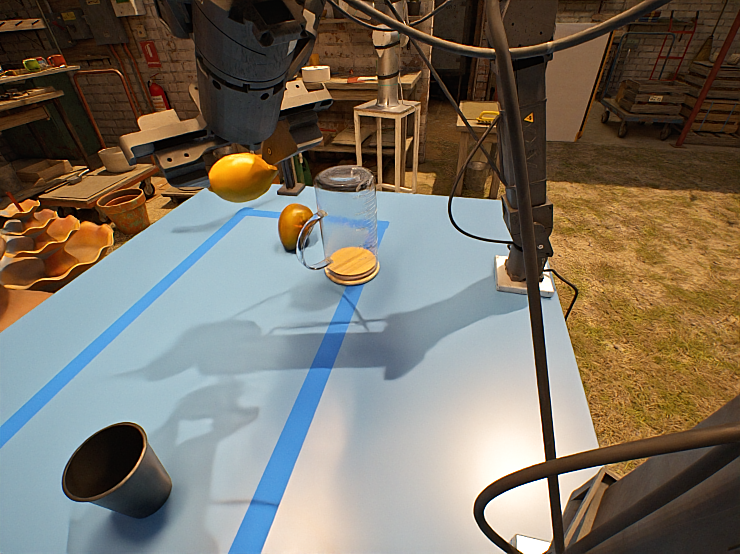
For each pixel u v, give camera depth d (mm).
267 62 183
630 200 2567
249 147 260
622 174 2951
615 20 132
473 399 418
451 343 490
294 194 897
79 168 3050
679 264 1934
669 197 2608
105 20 3052
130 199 2471
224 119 225
